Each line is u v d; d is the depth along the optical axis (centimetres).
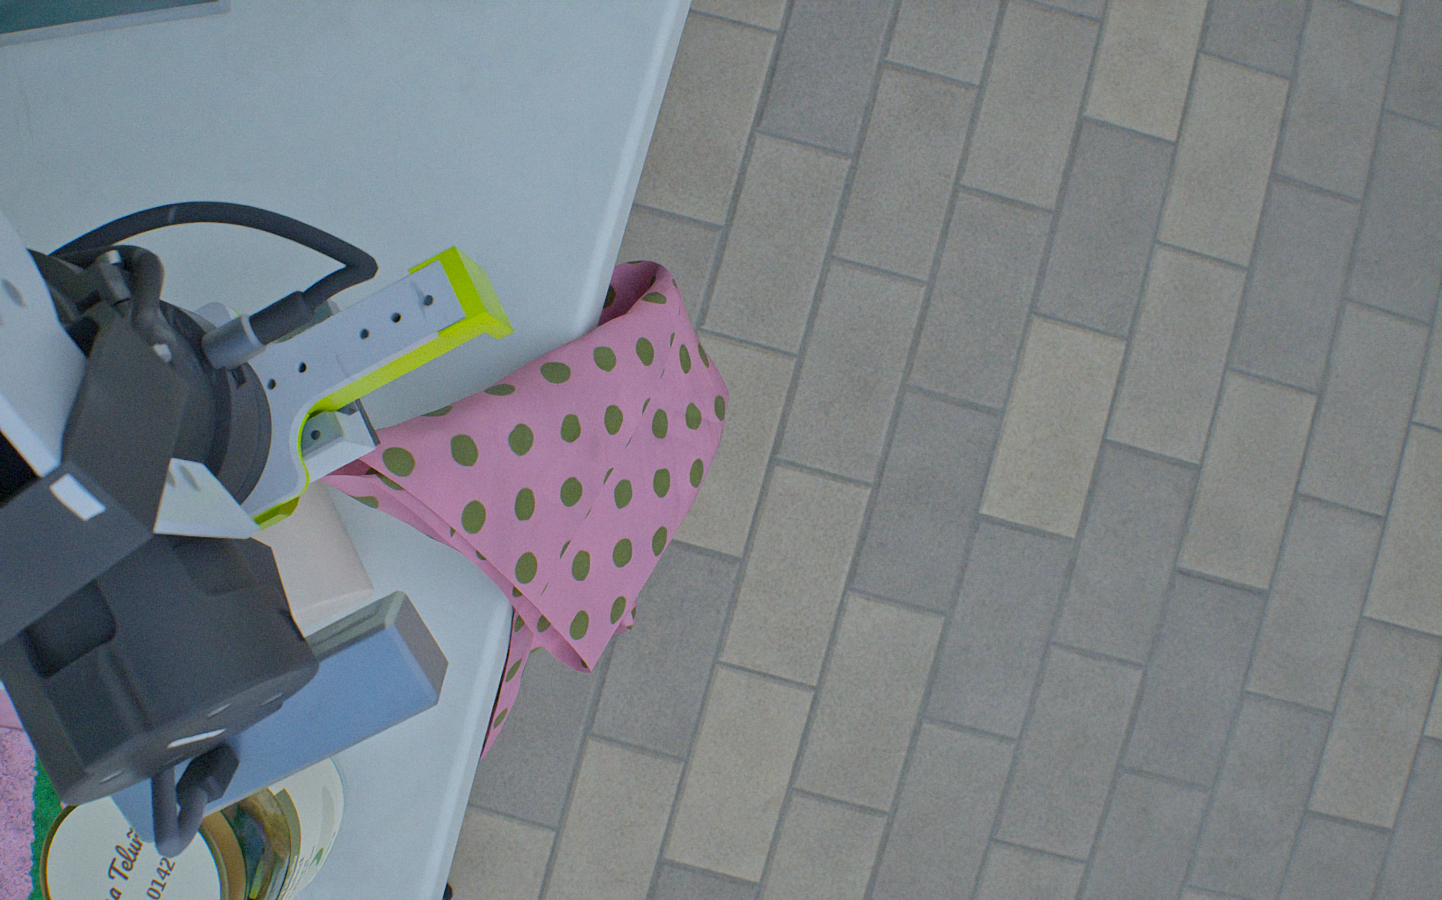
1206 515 129.0
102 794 28.2
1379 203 129.7
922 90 130.7
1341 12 130.4
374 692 32.7
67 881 42.6
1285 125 130.1
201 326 33.7
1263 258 129.7
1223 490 129.0
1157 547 129.0
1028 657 128.8
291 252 56.4
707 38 131.2
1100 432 129.4
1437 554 128.5
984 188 130.3
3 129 56.8
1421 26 130.2
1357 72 130.1
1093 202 130.1
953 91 130.7
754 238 130.5
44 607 22.9
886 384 129.9
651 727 129.2
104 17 55.5
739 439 129.9
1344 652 128.3
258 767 32.9
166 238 56.5
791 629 129.3
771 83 130.9
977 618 129.0
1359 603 128.5
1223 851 127.9
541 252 56.3
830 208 130.5
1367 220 129.7
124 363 24.2
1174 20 130.6
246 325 33.3
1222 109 130.2
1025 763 128.5
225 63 56.8
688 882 128.6
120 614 25.7
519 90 56.5
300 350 37.2
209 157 56.6
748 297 130.3
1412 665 128.2
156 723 25.2
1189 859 127.9
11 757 55.6
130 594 25.9
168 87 56.8
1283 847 127.8
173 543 27.1
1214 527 128.9
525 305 56.2
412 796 55.6
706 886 128.6
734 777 128.9
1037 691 128.7
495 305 38.9
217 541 28.2
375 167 56.5
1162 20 130.6
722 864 128.6
